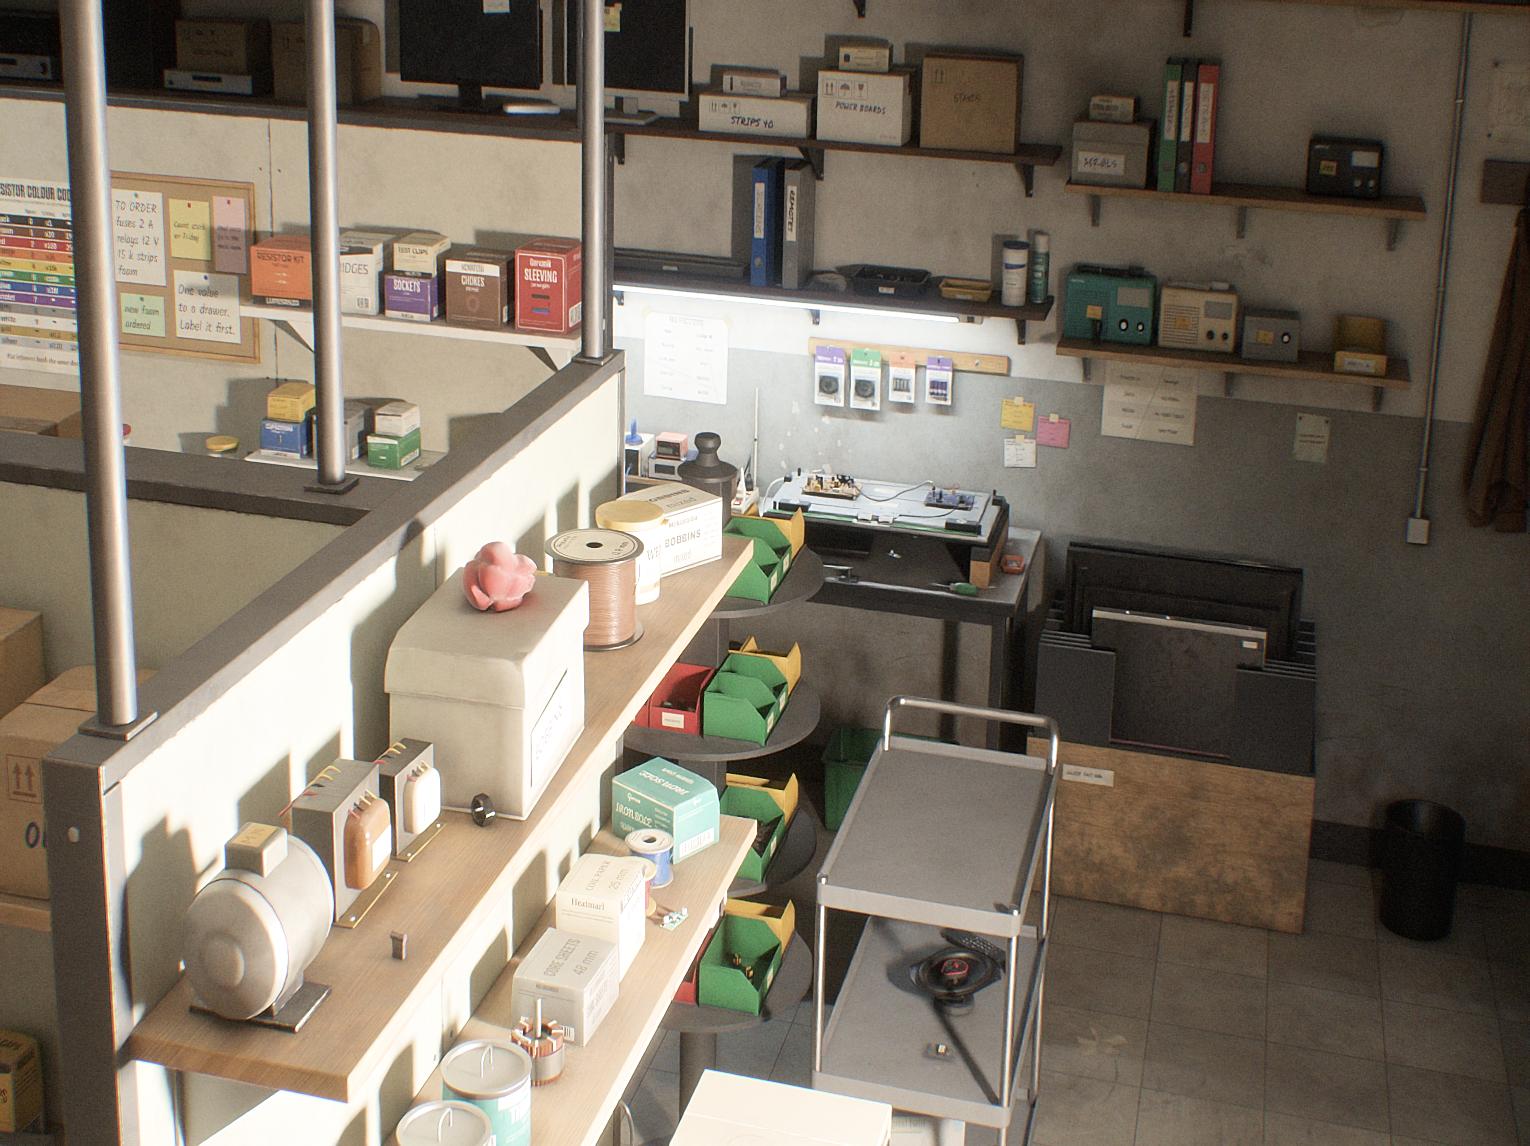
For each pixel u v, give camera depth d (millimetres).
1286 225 6358
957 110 6308
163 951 1793
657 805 2934
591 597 2545
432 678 2107
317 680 2055
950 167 6597
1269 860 6280
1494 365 6132
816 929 4367
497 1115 2256
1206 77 6088
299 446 5027
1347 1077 5597
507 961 2675
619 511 2707
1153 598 6329
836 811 6816
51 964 2539
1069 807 6416
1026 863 4501
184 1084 1836
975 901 4338
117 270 5257
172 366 5284
